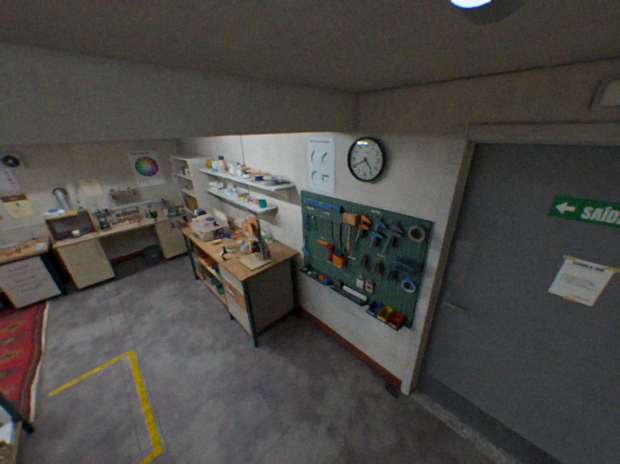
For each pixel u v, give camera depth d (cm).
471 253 135.0
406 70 87.7
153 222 365.9
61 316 284.8
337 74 91.7
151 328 264.5
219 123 90.4
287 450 161.7
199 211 308.8
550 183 103.1
